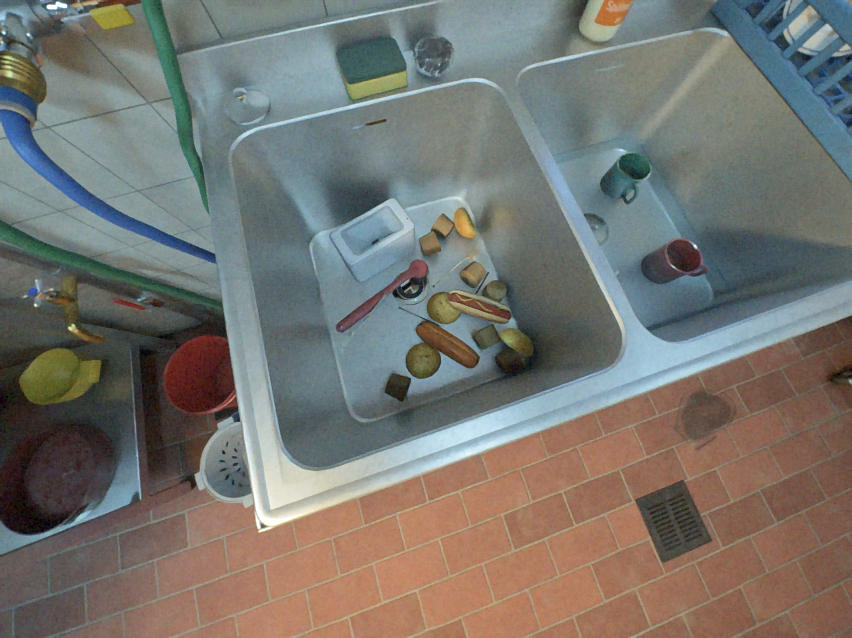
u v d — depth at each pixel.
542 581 1.035
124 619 0.984
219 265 0.373
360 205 0.661
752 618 1.012
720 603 1.023
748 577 1.045
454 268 0.671
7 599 0.990
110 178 0.532
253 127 0.434
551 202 0.425
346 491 0.308
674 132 0.640
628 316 0.365
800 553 1.066
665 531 1.078
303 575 1.028
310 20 0.411
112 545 1.041
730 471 1.138
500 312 0.624
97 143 0.471
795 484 1.128
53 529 0.797
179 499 1.084
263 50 0.416
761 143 0.511
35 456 0.901
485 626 0.998
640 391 0.340
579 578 1.038
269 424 0.326
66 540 0.680
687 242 0.610
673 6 0.521
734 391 1.220
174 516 1.069
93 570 1.019
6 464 0.844
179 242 0.421
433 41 0.448
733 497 1.114
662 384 0.343
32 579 1.008
